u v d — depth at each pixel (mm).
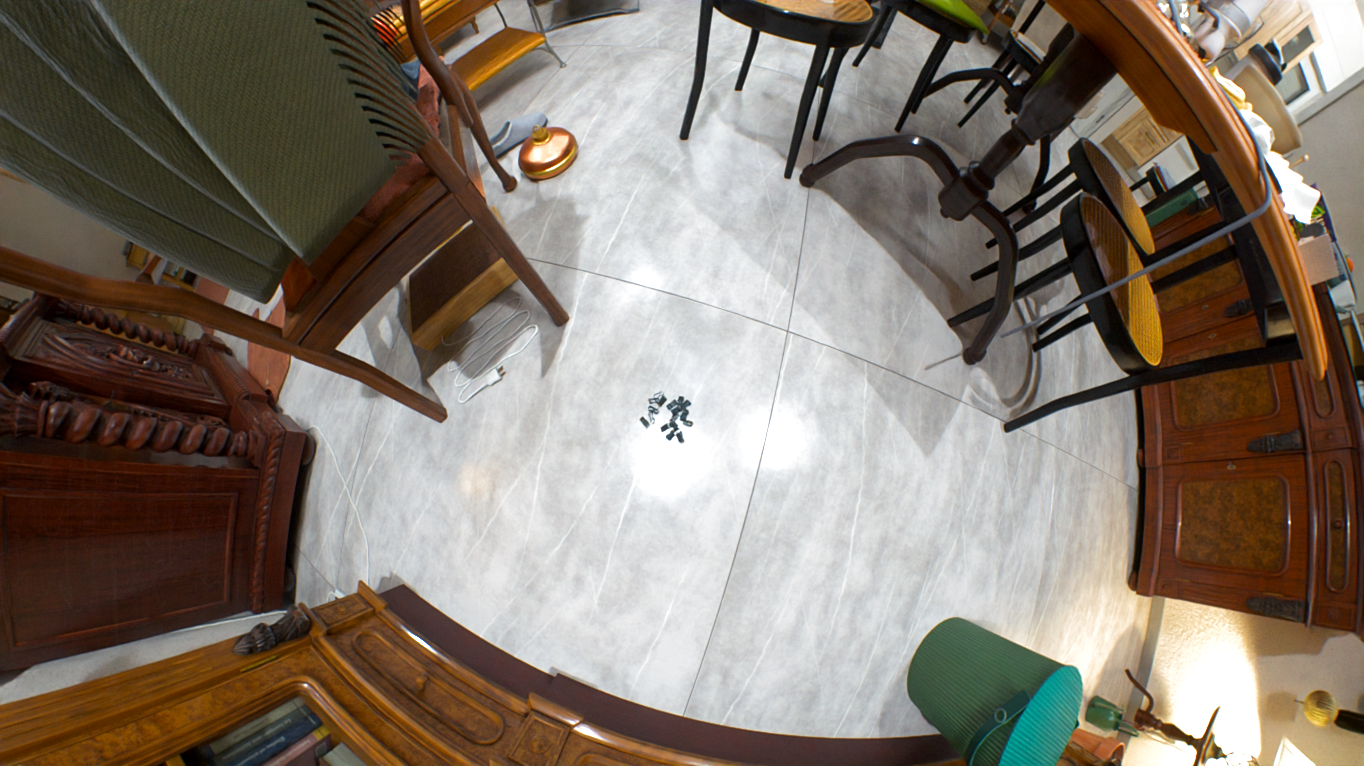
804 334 744
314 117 102
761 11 420
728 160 859
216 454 343
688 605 621
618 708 535
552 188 840
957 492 661
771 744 509
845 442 691
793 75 980
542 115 871
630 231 802
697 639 604
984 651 424
